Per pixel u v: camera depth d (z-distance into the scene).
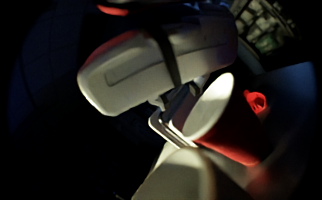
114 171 1.517
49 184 1.144
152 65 0.086
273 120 0.082
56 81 1.097
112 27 1.504
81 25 0.858
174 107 0.301
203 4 0.055
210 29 0.070
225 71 2.491
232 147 0.070
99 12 0.933
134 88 0.096
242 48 1.013
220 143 0.071
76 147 1.478
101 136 1.478
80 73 0.055
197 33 0.063
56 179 1.570
